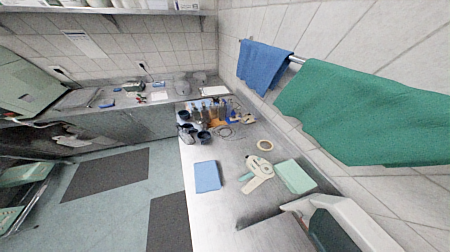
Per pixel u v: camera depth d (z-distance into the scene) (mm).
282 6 394
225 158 571
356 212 302
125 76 1110
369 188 329
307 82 318
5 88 677
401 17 203
